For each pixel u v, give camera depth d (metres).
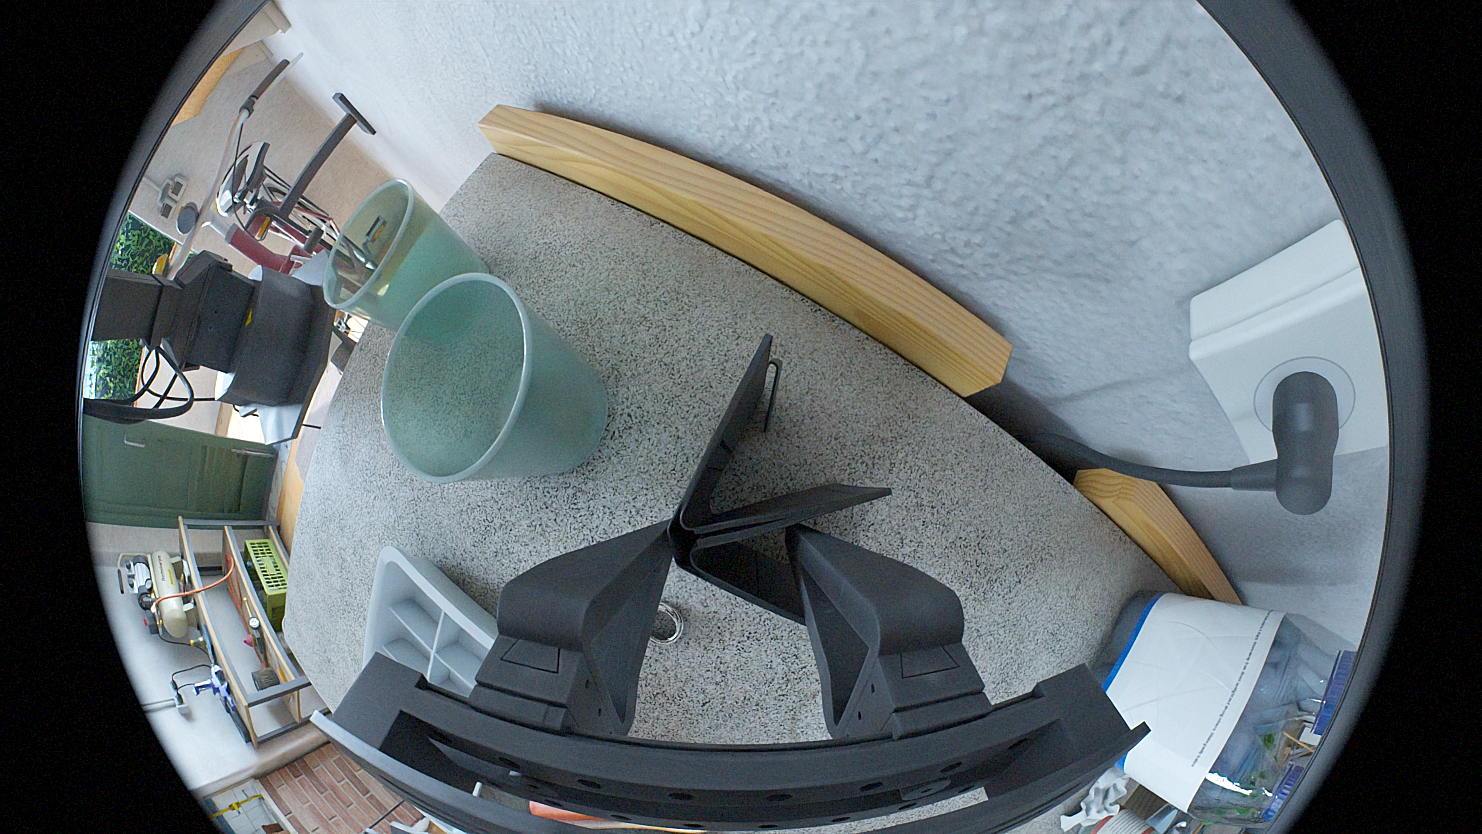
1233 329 0.057
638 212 0.223
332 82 0.261
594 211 0.224
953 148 0.116
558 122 0.198
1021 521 0.196
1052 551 0.193
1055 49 0.055
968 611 0.188
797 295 0.215
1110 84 0.052
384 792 0.600
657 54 0.139
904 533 0.195
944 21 0.070
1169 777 0.057
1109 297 0.119
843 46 0.099
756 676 0.182
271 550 0.846
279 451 1.053
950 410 0.206
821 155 0.160
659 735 0.174
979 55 0.074
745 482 0.199
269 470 1.027
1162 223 0.074
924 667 0.059
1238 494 0.114
